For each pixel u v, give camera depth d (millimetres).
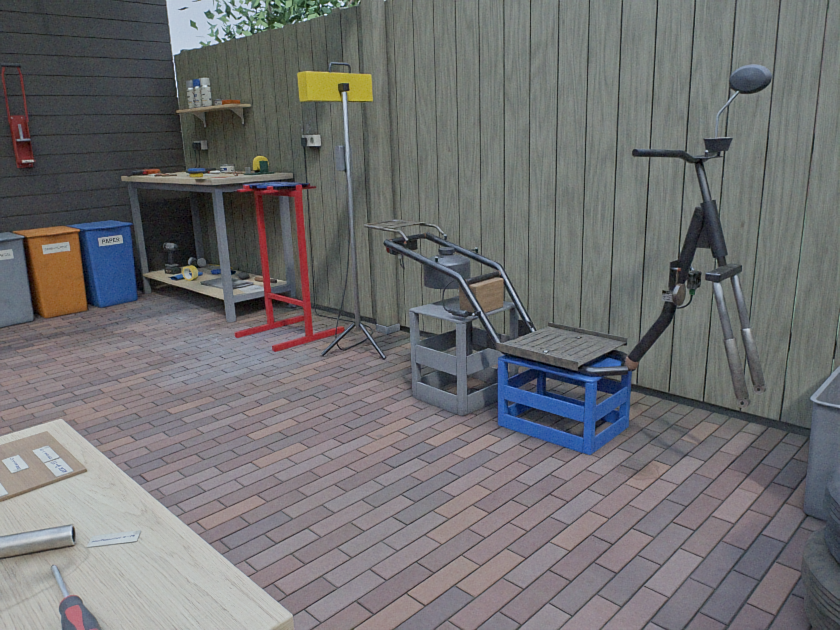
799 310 2284
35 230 4476
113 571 755
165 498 2097
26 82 4425
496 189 3125
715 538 1789
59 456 1032
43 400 2960
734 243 2396
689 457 2236
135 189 4850
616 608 1541
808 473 1844
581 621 1503
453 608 1563
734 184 2352
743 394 1907
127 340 3843
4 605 701
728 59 2276
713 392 2572
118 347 3710
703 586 1600
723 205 2395
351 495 2080
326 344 3631
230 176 4065
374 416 2666
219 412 2764
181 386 3077
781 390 2384
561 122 2801
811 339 2276
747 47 2225
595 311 2878
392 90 3478
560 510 1955
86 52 4658
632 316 2755
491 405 2733
